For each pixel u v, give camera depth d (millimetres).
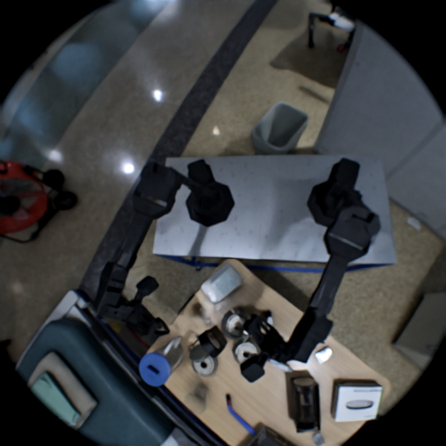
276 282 1567
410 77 819
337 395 623
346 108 1248
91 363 892
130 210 1904
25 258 1957
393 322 1369
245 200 922
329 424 622
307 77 2015
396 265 1464
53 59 2916
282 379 689
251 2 2519
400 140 1148
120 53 2577
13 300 1859
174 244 917
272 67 2111
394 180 1418
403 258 1468
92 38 2856
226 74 2170
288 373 691
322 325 456
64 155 2221
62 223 1987
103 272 514
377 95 1038
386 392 617
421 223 1507
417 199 1384
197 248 898
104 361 931
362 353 1352
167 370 593
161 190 514
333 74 1985
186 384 727
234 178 957
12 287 1898
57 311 1112
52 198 2090
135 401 850
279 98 1990
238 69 2167
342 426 611
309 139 1829
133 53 2527
